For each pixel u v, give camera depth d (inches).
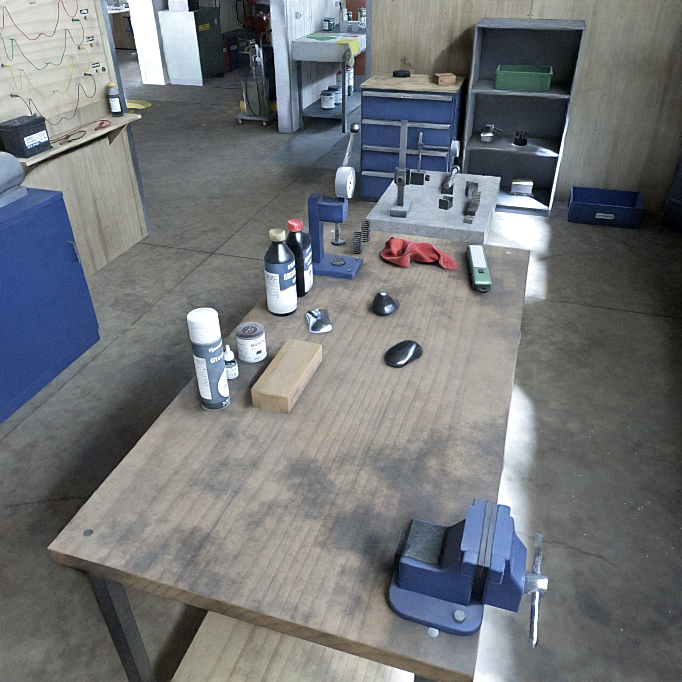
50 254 109.48
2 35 115.57
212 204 192.05
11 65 118.59
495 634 73.20
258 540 42.28
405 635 36.45
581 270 152.30
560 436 101.99
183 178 213.05
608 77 169.81
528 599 77.02
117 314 136.28
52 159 133.85
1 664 70.65
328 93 259.28
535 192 189.13
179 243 167.71
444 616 36.76
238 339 58.91
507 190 190.82
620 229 173.23
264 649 64.27
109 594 45.49
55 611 76.17
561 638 72.72
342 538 42.36
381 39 182.50
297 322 66.16
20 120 118.98
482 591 37.08
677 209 169.13
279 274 64.00
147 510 44.58
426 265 77.35
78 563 41.66
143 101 299.71
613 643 72.16
